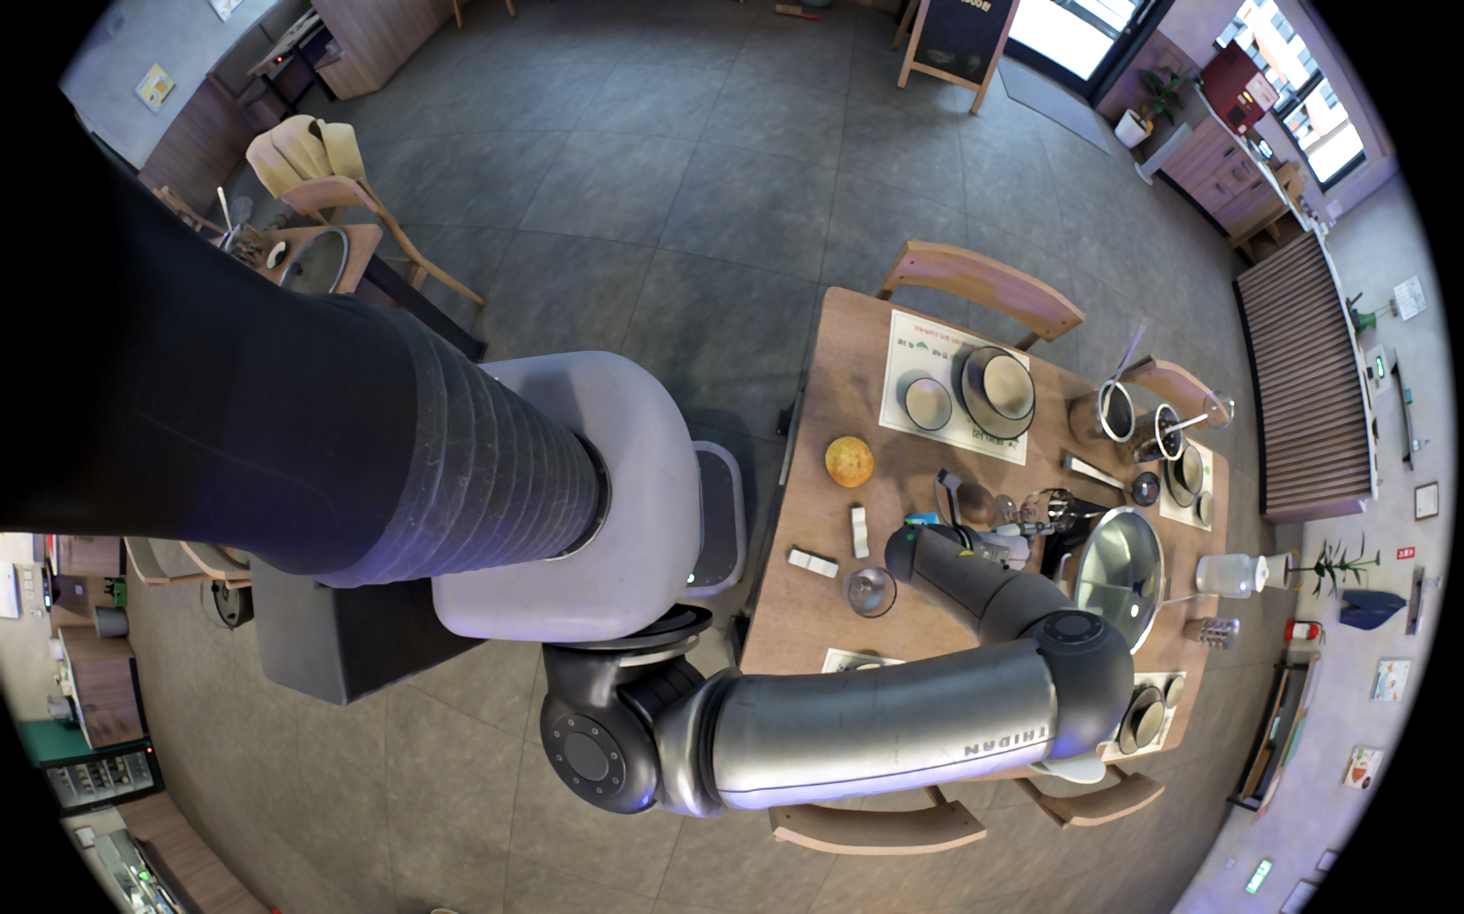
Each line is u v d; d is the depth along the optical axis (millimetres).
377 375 63
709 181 1603
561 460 160
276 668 158
